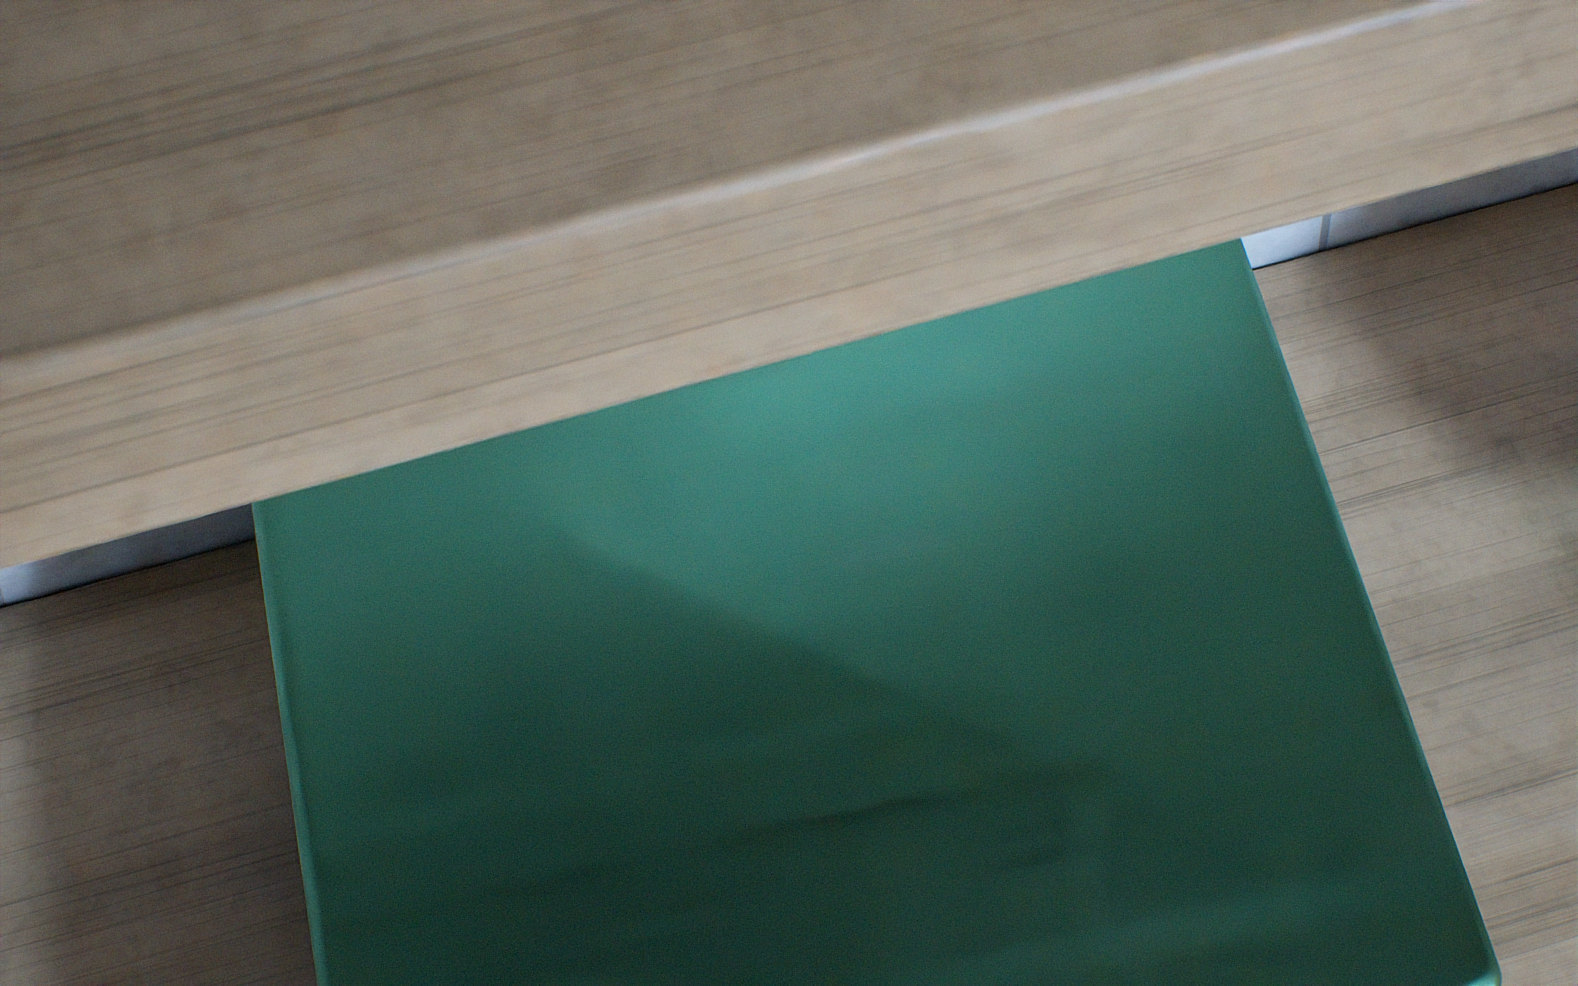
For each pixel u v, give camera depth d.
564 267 0.373
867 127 0.377
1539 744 0.708
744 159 0.375
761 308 0.387
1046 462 0.659
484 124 0.378
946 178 0.382
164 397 0.369
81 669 0.723
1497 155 0.407
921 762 0.622
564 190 0.373
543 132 0.377
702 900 0.606
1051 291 0.682
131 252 0.369
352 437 0.382
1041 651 0.635
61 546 0.380
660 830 0.615
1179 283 0.683
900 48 0.384
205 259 0.368
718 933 0.603
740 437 0.663
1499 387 0.760
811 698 0.630
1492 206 0.790
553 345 0.381
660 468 0.659
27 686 0.721
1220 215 0.400
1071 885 0.607
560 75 0.382
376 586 0.645
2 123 0.379
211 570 0.737
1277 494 0.654
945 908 0.605
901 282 0.391
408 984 0.598
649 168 0.374
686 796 0.618
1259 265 0.783
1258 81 0.386
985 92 0.380
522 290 0.374
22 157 0.376
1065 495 0.655
